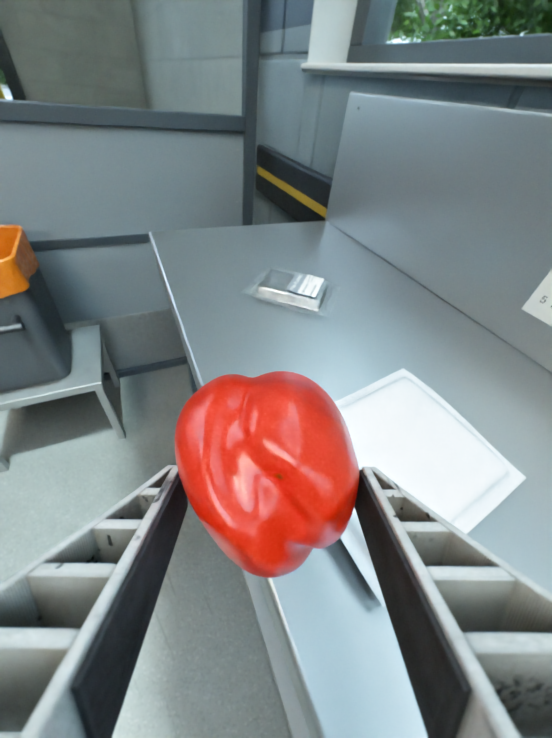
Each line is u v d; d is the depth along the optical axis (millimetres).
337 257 529
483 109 346
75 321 1171
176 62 1712
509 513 220
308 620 166
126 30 2836
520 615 54
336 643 160
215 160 999
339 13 641
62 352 931
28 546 902
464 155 376
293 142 799
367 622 168
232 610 832
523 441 268
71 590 55
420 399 260
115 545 66
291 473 60
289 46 724
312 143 722
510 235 349
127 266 1112
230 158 1012
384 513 70
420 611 51
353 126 534
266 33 803
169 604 831
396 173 473
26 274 755
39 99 2907
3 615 51
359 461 212
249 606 842
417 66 431
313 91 678
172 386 1406
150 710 691
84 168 883
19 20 2572
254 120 956
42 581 54
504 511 220
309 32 650
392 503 76
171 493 77
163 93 2246
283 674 513
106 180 922
